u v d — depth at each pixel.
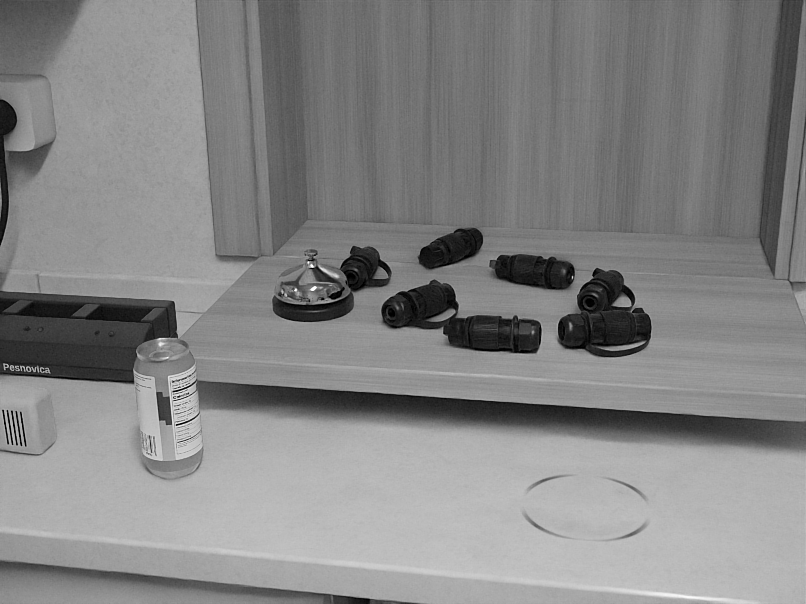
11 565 0.953
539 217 1.413
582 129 1.364
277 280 1.151
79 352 1.172
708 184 1.358
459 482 0.967
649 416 1.078
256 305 1.174
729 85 1.314
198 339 1.089
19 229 1.383
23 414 1.006
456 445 1.030
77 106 1.312
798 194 1.176
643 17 1.306
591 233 1.390
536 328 1.028
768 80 1.303
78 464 1.008
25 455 1.026
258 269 1.283
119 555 0.895
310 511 0.927
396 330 1.102
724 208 1.364
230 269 1.346
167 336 1.226
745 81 1.309
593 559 0.854
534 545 0.874
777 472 0.974
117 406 1.119
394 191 1.438
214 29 1.233
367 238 1.387
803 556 0.853
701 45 1.304
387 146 1.419
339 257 1.319
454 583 0.843
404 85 1.388
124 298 1.250
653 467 0.985
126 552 0.893
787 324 1.100
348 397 1.129
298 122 1.400
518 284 1.221
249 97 1.257
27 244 1.388
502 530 0.895
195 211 1.329
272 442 1.042
